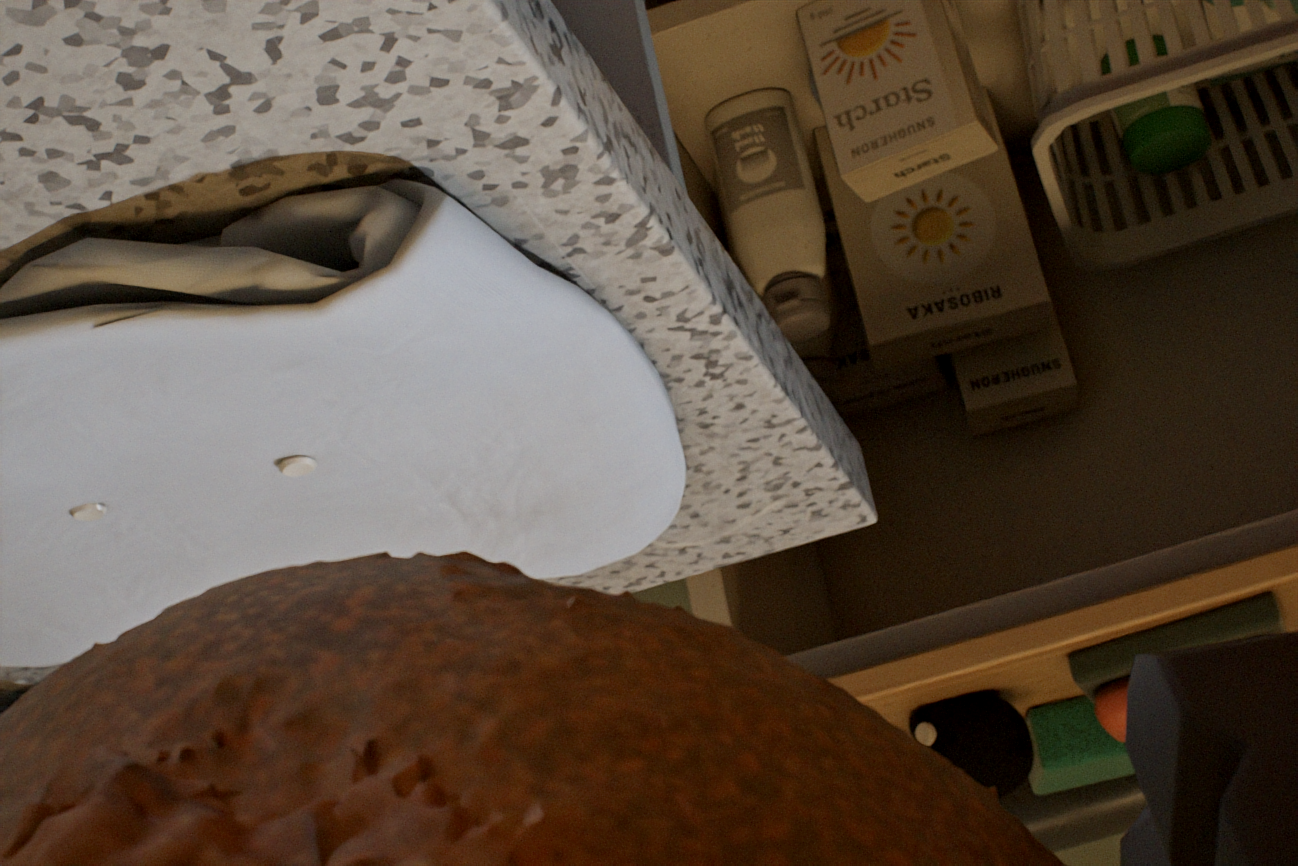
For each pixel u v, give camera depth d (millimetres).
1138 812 1070
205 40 359
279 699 55
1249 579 871
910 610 1232
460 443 516
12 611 571
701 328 510
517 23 382
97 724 56
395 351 433
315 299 407
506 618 57
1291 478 1183
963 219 1175
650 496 555
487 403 503
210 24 355
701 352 523
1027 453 1241
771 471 611
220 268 405
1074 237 1168
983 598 1220
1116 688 894
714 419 566
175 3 347
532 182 428
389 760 52
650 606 61
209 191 406
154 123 380
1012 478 1239
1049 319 1170
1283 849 56
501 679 54
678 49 1110
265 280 404
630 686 54
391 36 369
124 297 423
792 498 636
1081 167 1292
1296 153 1193
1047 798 1083
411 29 369
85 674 59
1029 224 1234
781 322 1109
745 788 52
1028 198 1297
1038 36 1074
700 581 966
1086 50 1051
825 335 1181
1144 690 67
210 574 575
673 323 505
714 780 52
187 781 52
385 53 374
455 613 57
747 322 535
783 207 1130
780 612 1080
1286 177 1246
